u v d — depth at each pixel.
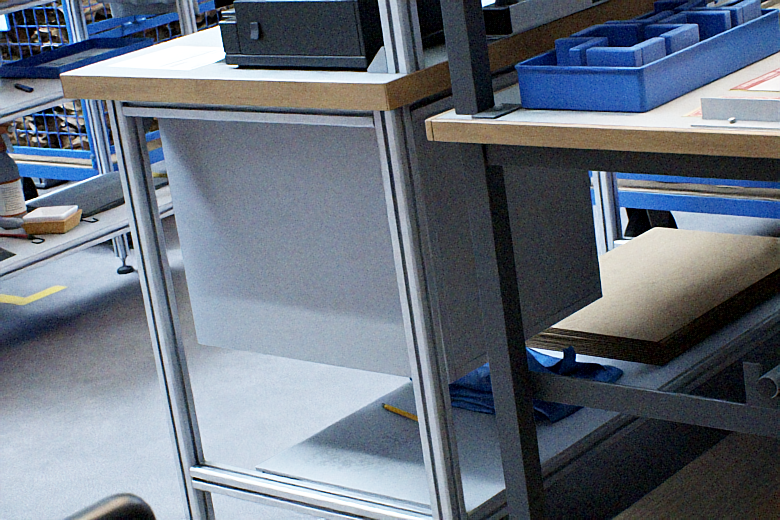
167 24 5.477
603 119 2.361
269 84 2.682
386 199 2.672
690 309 3.432
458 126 2.474
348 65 2.645
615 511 3.238
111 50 4.816
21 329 4.779
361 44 2.616
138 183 3.030
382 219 2.810
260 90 2.698
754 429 2.402
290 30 2.698
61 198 4.823
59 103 4.380
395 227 2.678
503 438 2.642
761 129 2.193
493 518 2.875
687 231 3.908
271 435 3.816
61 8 5.202
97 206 4.697
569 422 3.112
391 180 2.659
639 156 2.342
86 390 4.249
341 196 2.851
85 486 3.693
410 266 2.683
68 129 5.263
